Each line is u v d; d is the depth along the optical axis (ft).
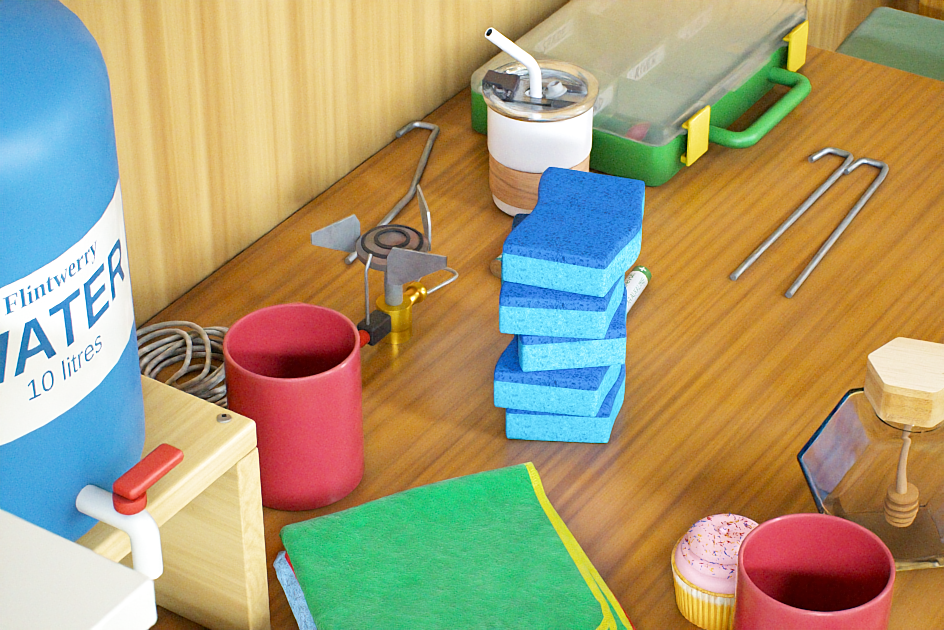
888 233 5.289
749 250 5.230
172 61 4.801
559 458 4.582
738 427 4.666
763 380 4.803
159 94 4.798
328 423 4.347
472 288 5.101
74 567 2.296
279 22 5.095
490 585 4.088
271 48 5.100
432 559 4.148
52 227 3.241
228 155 5.085
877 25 7.345
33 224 3.207
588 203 4.561
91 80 3.315
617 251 4.435
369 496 4.482
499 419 4.692
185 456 3.793
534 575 4.110
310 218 5.353
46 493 3.440
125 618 2.261
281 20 5.100
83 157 3.272
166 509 3.723
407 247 4.792
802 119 5.742
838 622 3.726
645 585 4.258
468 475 4.307
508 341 4.927
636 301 5.055
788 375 4.818
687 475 4.534
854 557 3.937
